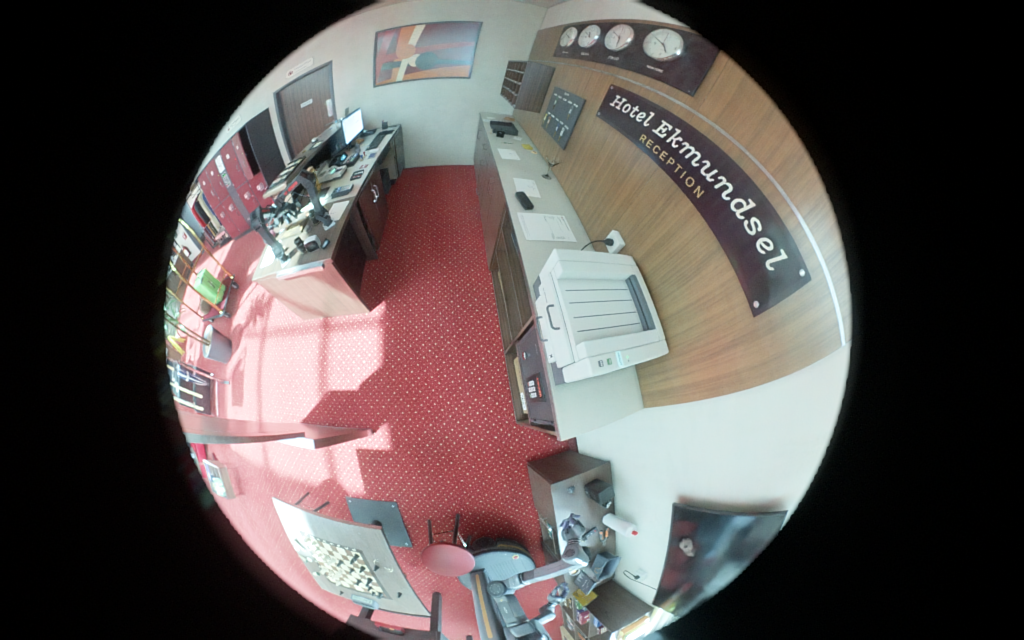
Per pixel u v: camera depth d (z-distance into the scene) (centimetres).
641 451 78.3
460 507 115.6
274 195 69.4
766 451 18.8
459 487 122.6
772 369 24.1
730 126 17.1
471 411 147.7
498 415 150.4
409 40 57.8
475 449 137.1
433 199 222.0
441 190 231.1
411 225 200.8
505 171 123.8
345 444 113.7
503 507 121.3
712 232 42.3
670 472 58.0
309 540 28.3
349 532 43.6
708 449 43.3
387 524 93.4
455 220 213.9
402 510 103.8
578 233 111.1
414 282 177.1
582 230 113.1
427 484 118.5
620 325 66.9
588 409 74.5
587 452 125.7
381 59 69.9
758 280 27.9
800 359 14.1
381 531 50.0
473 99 165.6
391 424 130.6
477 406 150.0
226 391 72.2
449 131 205.5
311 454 99.0
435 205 218.4
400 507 104.6
